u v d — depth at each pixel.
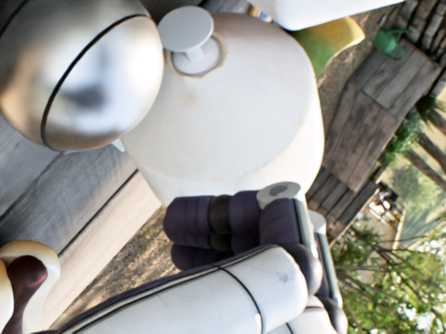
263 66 0.349
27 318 0.492
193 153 0.356
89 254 0.638
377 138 6.479
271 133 0.347
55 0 0.250
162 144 0.365
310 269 0.166
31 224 0.479
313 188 9.508
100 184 0.529
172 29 0.336
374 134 6.462
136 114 0.269
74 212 0.528
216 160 0.353
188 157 0.358
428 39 5.780
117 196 0.582
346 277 12.590
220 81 0.343
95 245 0.633
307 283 0.166
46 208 0.479
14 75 0.255
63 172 0.458
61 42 0.246
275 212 0.188
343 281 12.455
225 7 0.470
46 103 0.255
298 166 0.371
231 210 0.206
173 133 0.359
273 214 0.188
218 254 0.240
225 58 0.343
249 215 0.202
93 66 0.248
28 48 0.249
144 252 4.436
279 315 0.163
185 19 0.336
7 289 0.411
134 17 0.255
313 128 0.366
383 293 12.073
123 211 0.625
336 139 7.321
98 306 0.165
